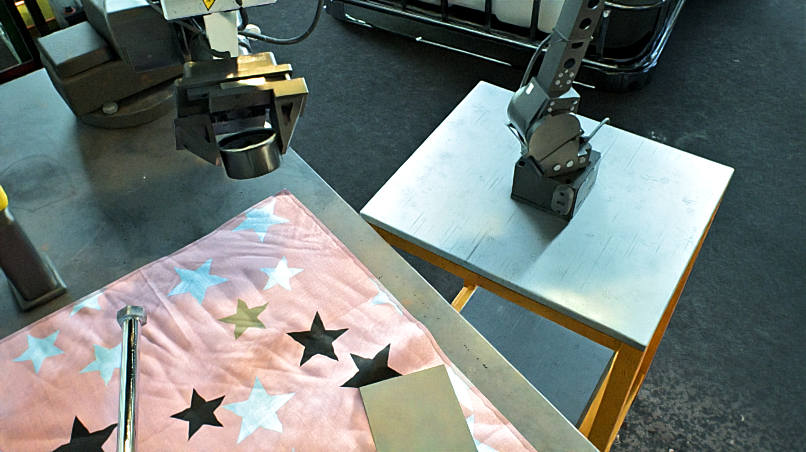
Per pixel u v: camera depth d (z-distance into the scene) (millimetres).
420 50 2528
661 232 1008
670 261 973
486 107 1206
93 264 744
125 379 626
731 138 2165
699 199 1048
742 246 1884
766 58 2425
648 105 2283
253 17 2709
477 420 611
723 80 2354
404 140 2211
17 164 852
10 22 2087
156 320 692
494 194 1069
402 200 1068
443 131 1169
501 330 1440
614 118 2246
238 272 729
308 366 652
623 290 944
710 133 2184
